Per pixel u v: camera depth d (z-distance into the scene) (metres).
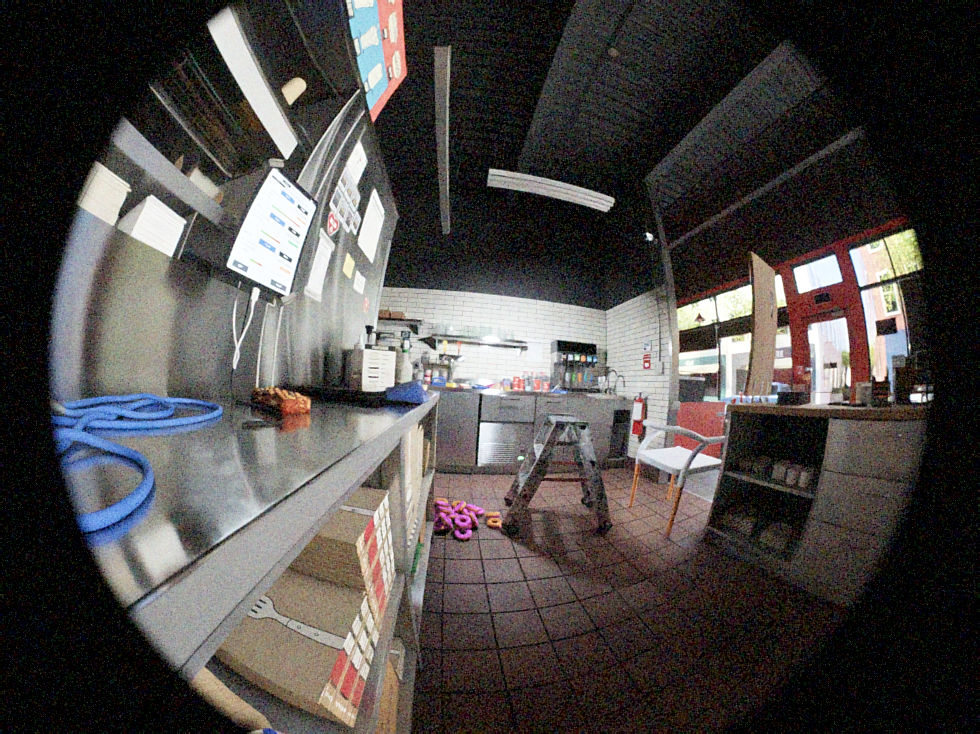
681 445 2.134
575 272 3.468
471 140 2.358
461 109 1.875
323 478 0.144
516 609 0.730
